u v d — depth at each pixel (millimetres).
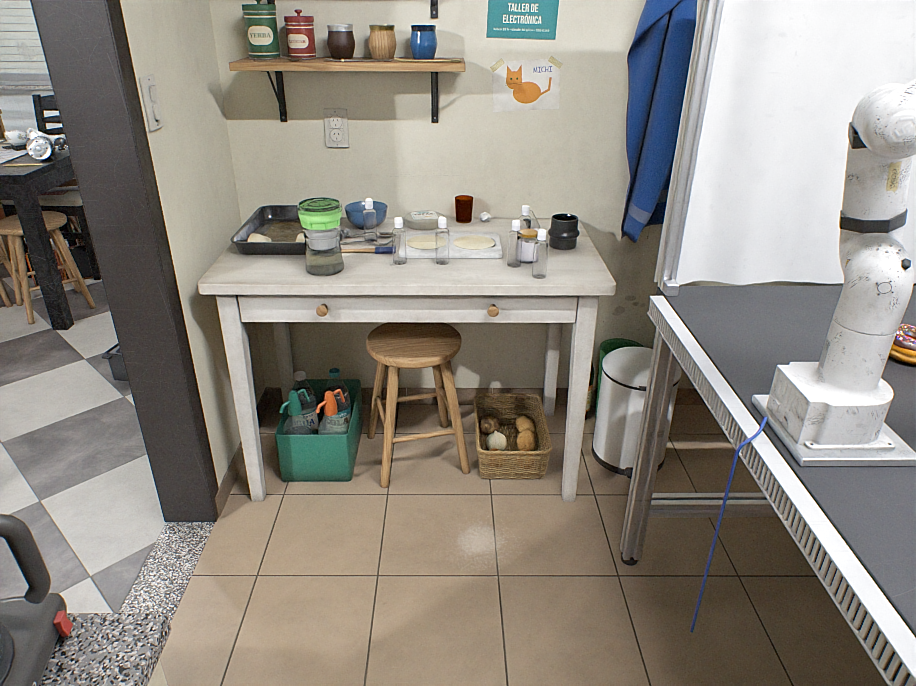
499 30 1979
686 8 1838
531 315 1799
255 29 1871
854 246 935
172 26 1687
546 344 2406
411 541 1941
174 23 1699
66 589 1781
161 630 621
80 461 2267
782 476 927
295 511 2052
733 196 1453
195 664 1582
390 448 2106
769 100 1353
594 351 2488
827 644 1638
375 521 2014
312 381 2393
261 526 1993
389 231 2099
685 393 2568
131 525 1995
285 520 2016
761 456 968
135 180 1525
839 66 1332
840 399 934
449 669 1573
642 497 1761
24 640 563
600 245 2294
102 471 2220
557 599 1757
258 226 2115
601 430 2215
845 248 962
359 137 2123
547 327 2371
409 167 2168
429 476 2203
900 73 1341
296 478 2167
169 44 1669
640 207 2123
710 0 1230
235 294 1724
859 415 929
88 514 2036
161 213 1616
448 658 1599
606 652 1616
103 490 2135
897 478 920
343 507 2068
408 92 2060
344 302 1780
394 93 2061
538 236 1711
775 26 1290
